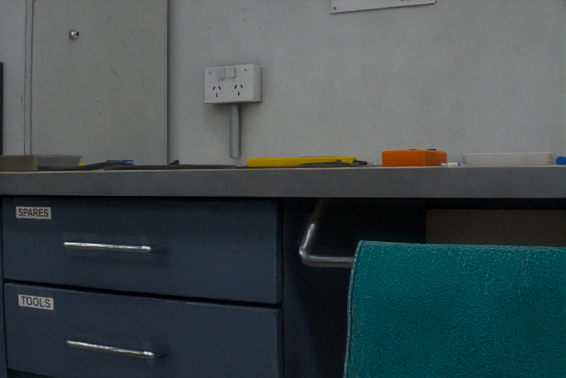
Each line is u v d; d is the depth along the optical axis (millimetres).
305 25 1585
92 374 1056
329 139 1563
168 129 1741
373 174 835
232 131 1638
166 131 1723
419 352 785
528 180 760
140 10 1640
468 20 1431
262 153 1632
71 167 1080
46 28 1400
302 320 978
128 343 1025
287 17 1603
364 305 801
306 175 871
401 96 1493
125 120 1601
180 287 985
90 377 1058
